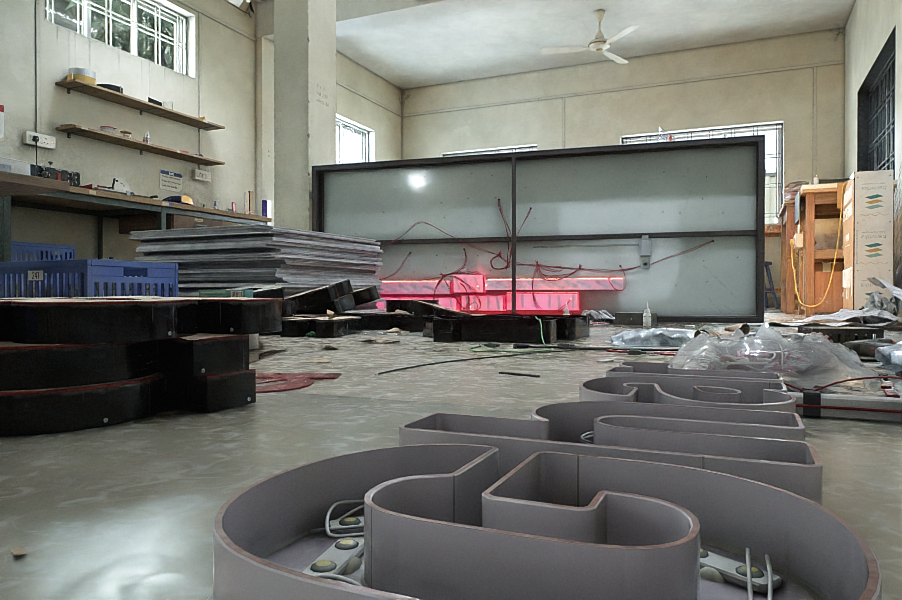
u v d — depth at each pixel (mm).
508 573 224
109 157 5106
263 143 6622
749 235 3266
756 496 285
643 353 1562
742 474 325
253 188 6608
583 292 3525
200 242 2979
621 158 3458
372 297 2759
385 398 913
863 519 424
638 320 3021
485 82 8944
